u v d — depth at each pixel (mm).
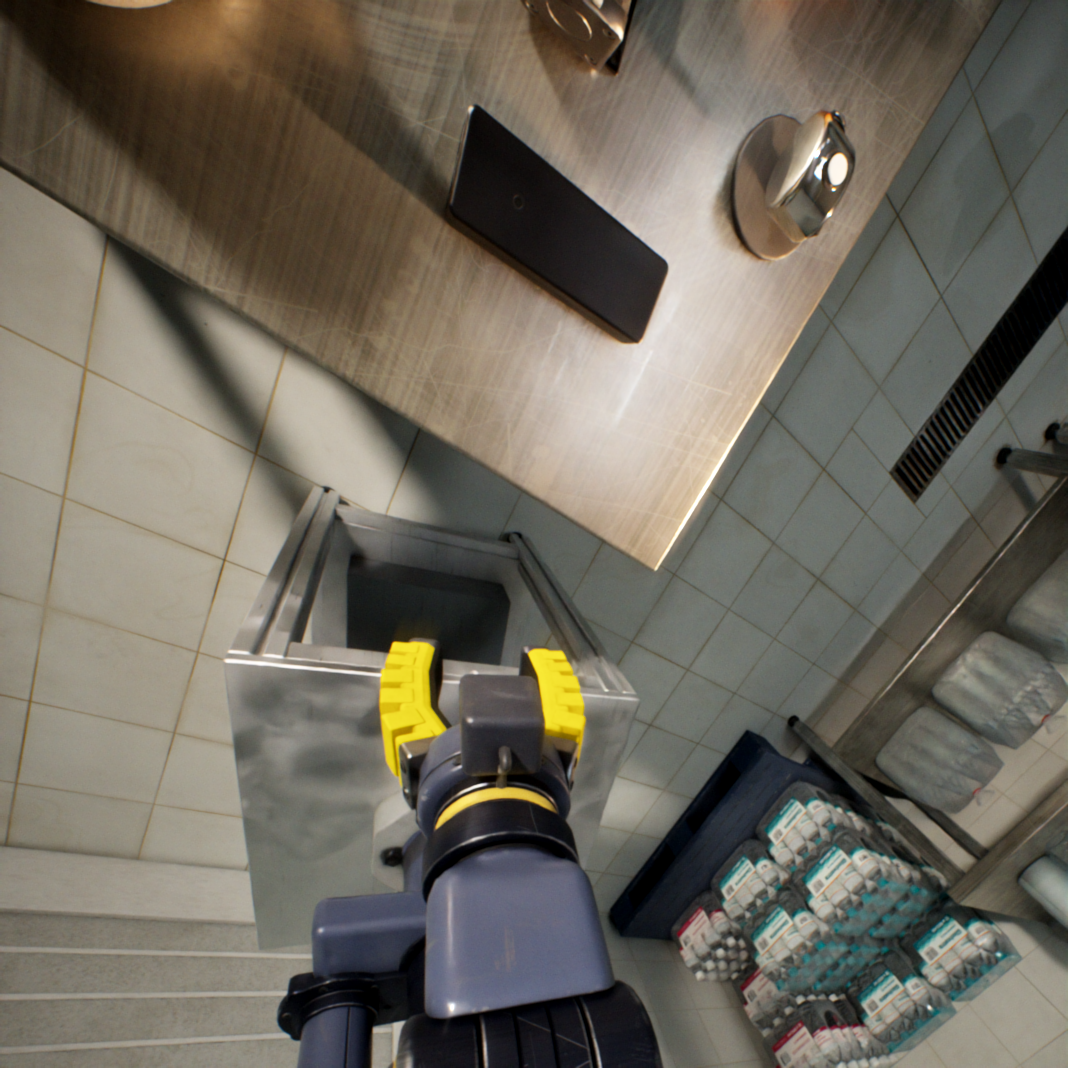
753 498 1297
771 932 1713
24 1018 928
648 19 273
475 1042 103
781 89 307
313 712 486
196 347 807
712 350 373
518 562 1030
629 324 320
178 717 1098
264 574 1009
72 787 1098
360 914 429
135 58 225
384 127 261
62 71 221
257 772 499
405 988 471
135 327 773
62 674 981
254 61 236
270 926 610
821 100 317
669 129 299
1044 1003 1632
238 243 265
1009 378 1372
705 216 328
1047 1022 1614
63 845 1159
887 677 1895
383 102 256
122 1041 973
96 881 1148
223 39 230
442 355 319
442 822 158
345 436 935
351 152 262
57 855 1146
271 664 449
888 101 329
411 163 271
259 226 264
